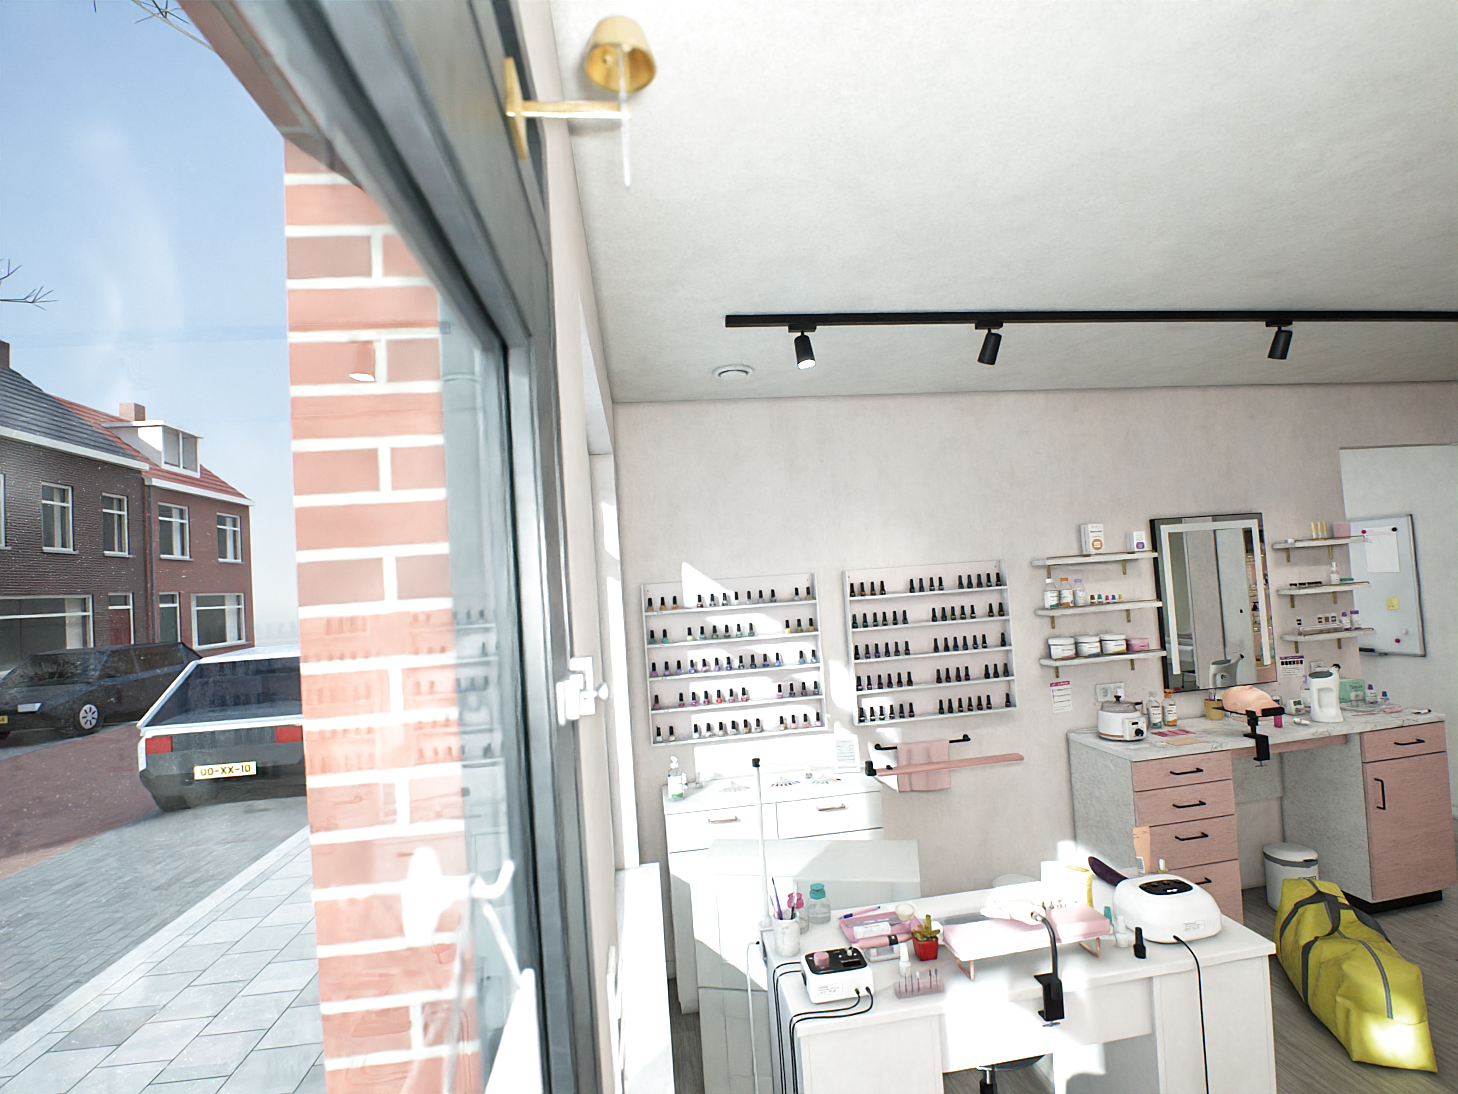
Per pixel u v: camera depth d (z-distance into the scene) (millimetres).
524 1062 389
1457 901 3206
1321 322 2690
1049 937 1653
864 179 1518
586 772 863
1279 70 1229
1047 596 3385
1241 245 1957
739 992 2344
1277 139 1445
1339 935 2571
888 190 1569
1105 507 3533
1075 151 1456
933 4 1046
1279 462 3684
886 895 2248
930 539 3401
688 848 2835
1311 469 3709
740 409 3308
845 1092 1533
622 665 2834
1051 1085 2302
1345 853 3242
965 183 1558
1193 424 3625
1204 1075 1648
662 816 3168
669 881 3109
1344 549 3712
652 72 590
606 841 1120
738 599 3224
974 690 3388
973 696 3386
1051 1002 1583
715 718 3216
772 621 3273
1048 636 3458
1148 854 2076
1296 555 3670
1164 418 3603
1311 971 2496
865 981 1593
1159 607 3524
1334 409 3747
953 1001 1561
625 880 2684
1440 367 3530
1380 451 4499
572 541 876
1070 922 1678
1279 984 2727
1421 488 4264
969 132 1372
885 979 1665
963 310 2345
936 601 3384
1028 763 3412
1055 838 3412
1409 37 1153
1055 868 2067
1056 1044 1620
